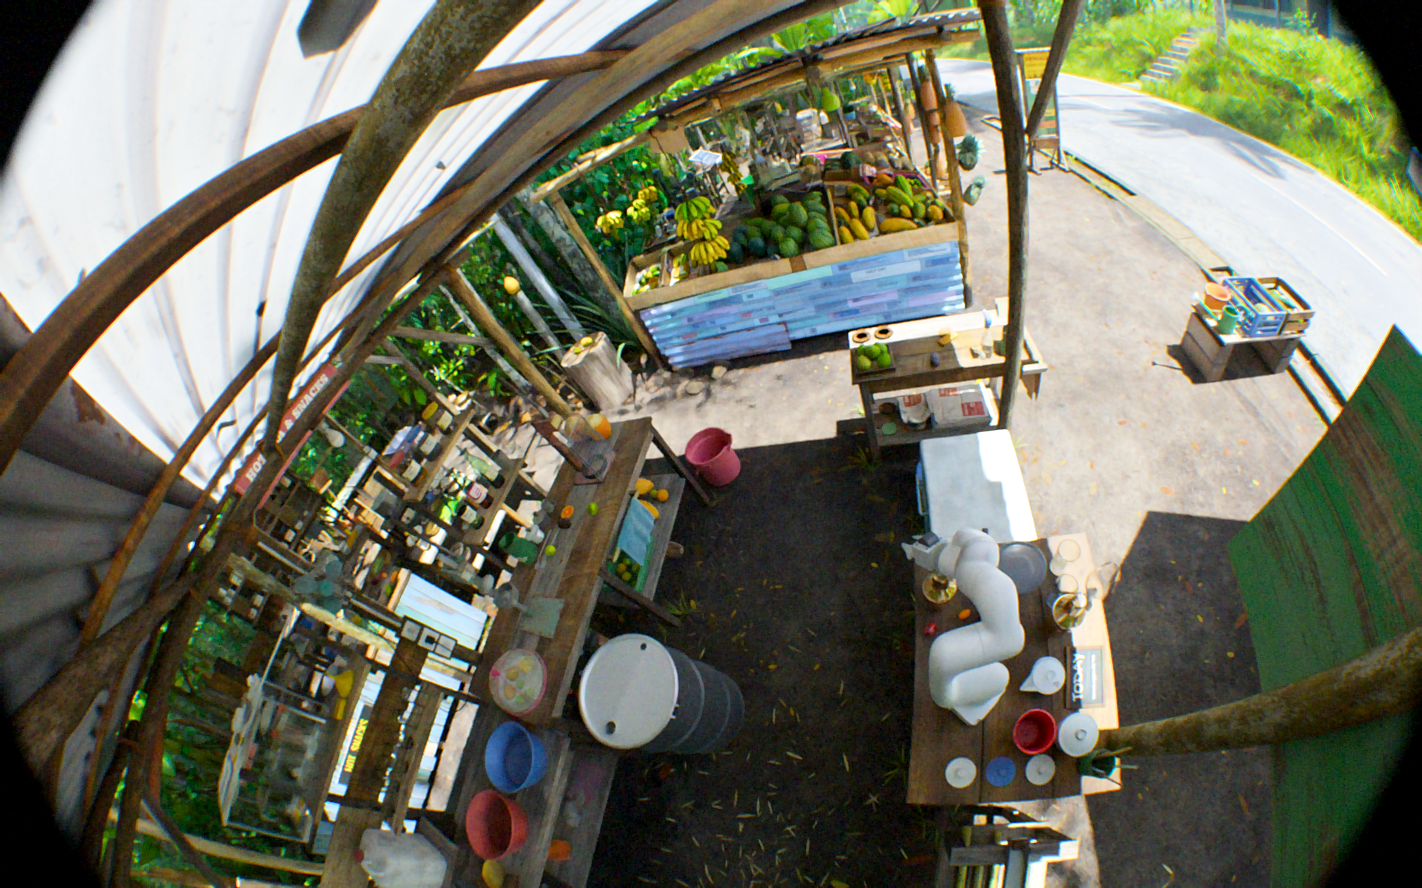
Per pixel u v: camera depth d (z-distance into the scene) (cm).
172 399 25.8
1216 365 146.1
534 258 393.4
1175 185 262.4
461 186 91.3
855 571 209.5
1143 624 119.4
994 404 211.9
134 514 24.0
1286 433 106.0
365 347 136.6
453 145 55.9
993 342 173.7
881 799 131.5
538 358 542.9
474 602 315.9
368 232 57.4
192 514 54.7
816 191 329.5
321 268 30.6
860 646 182.9
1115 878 59.5
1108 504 161.2
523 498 382.2
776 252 311.1
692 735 145.6
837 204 311.0
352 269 62.7
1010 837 58.7
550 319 524.9
